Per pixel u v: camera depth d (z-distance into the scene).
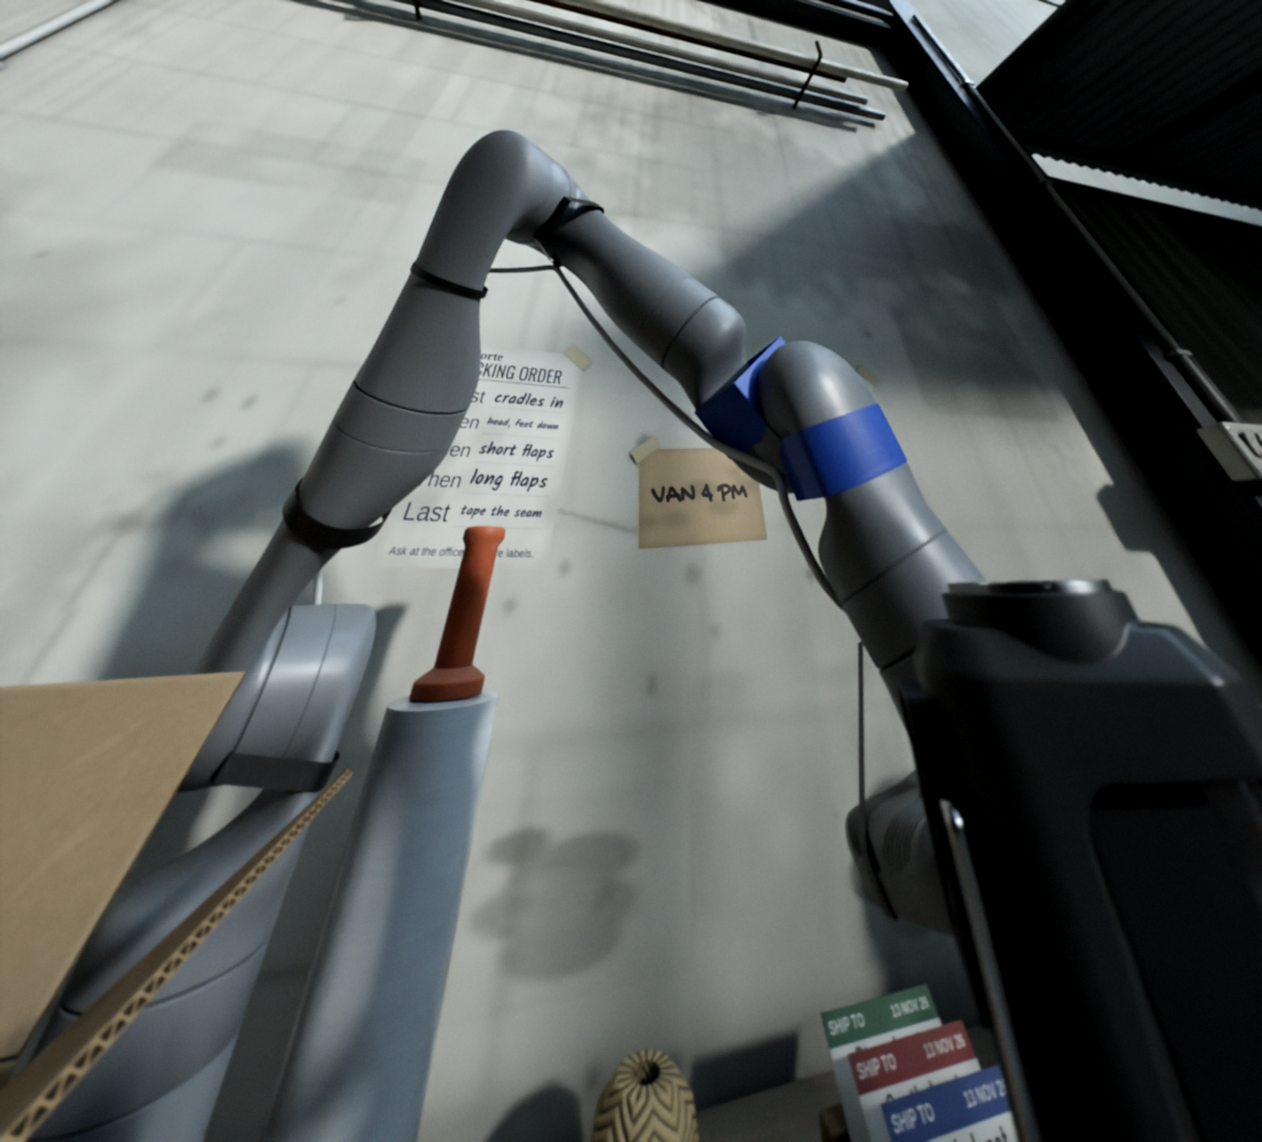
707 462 0.704
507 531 0.581
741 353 0.335
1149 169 1.981
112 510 0.499
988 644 0.088
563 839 0.442
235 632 0.290
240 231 0.735
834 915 0.458
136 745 0.234
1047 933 0.067
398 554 0.539
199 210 0.739
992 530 0.762
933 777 0.083
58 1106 0.207
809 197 1.217
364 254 0.768
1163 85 1.686
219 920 0.124
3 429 0.516
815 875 0.471
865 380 0.884
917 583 0.199
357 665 0.329
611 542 0.605
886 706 0.575
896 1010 0.365
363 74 1.047
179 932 0.150
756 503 0.685
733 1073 0.388
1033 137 1.823
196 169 0.783
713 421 0.294
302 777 0.287
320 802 0.189
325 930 0.292
